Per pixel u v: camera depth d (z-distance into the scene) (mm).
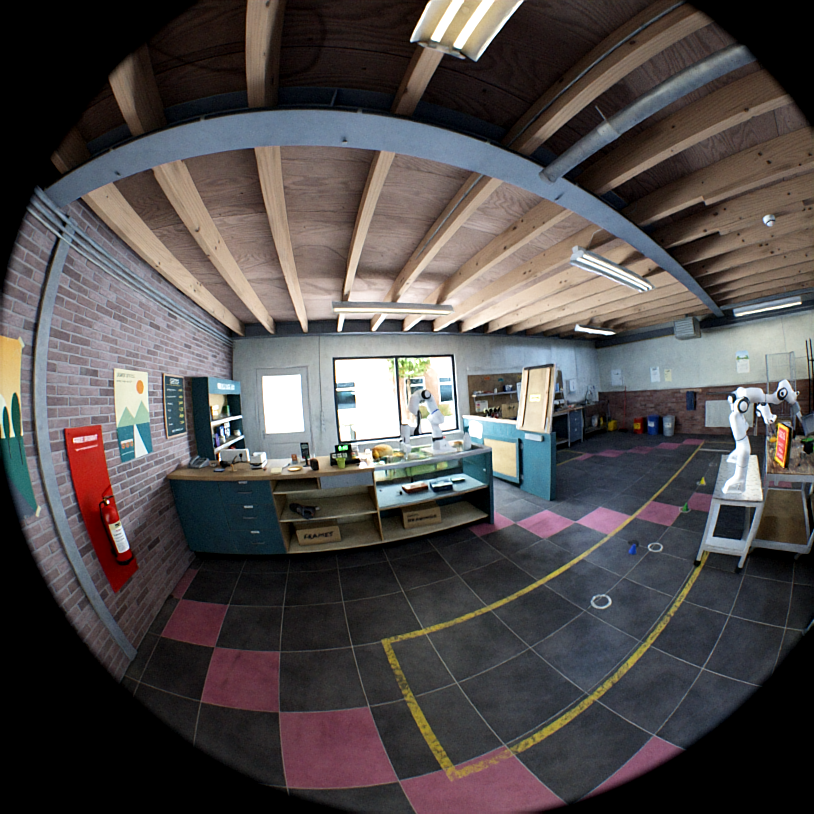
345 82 612
